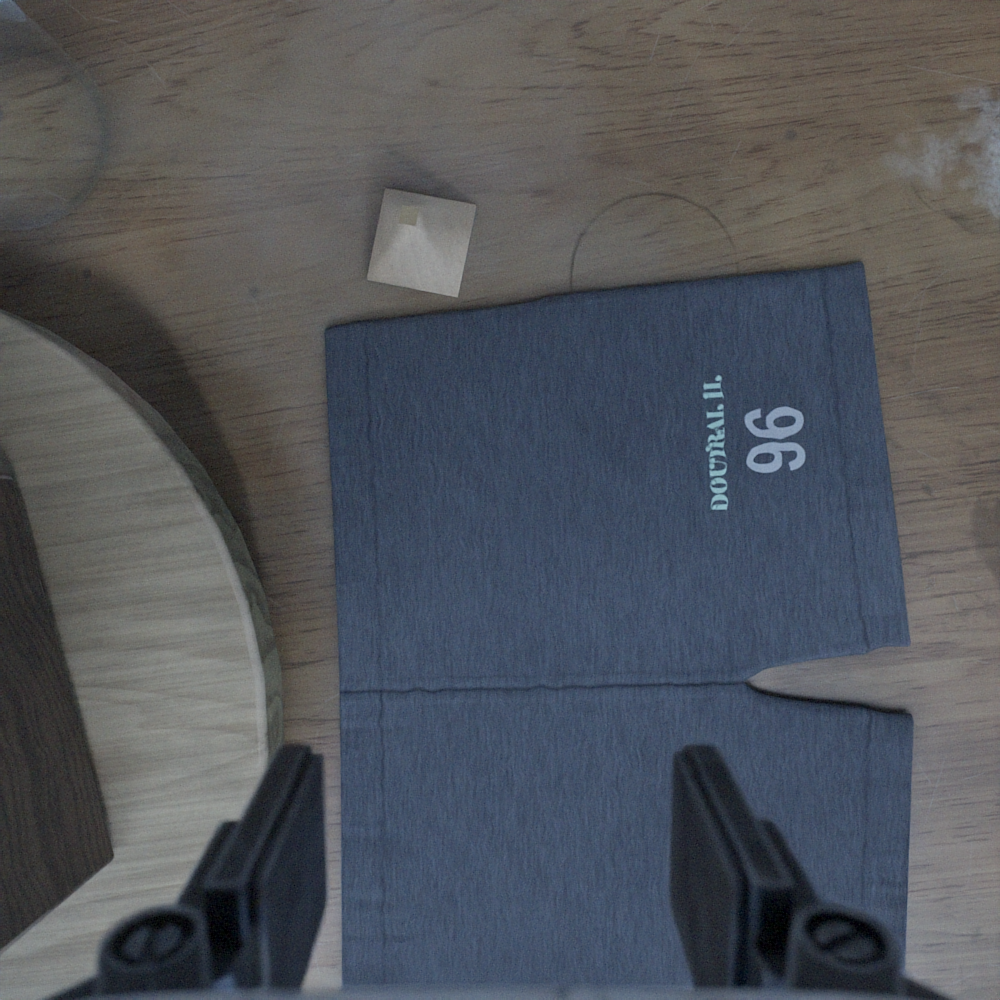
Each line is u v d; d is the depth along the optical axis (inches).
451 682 15.60
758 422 15.34
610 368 15.49
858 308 15.27
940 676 15.36
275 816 4.76
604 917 15.38
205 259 16.27
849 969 3.73
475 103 16.01
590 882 15.40
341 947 15.92
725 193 15.71
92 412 13.51
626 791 15.39
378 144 16.11
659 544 15.41
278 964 4.54
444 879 15.55
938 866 15.31
